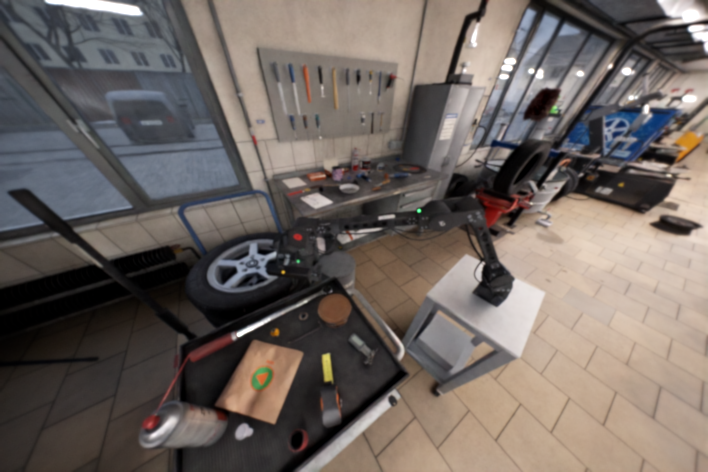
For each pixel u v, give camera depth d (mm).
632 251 2257
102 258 763
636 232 2579
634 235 2521
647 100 2749
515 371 1252
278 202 1843
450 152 2154
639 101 2802
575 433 1026
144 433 311
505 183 1928
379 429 1025
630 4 2035
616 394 1164
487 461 942
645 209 2996
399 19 1479
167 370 1223
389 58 1607
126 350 1312
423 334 1139
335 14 1268
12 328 1222
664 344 1407
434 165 2139
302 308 715
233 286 935
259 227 1893
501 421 1059
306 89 1376
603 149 3234
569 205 3186
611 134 3619
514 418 1070
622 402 1134
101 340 1360
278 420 471
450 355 1050
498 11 1884
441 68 1922
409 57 1690
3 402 1085
